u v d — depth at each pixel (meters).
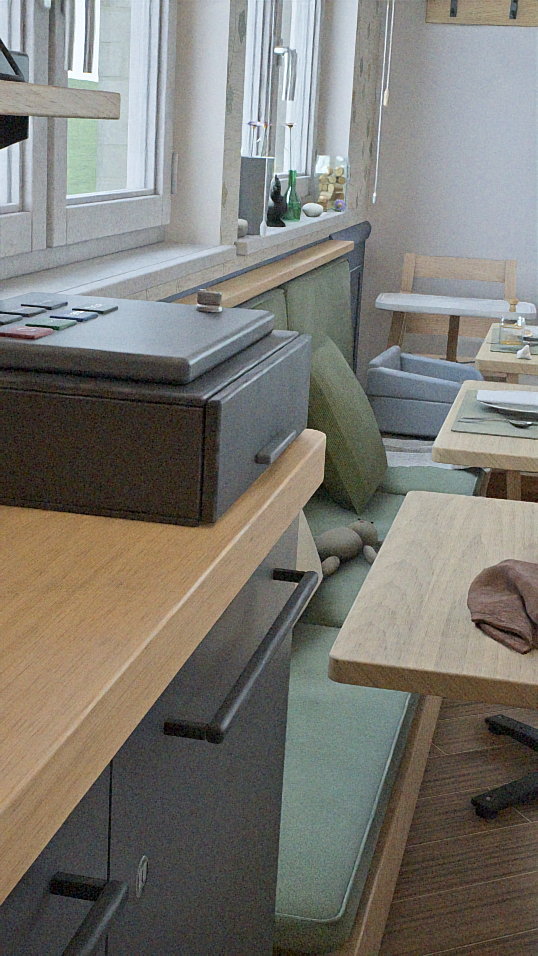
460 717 3.088
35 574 0.826
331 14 4.120
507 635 1.460
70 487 0.951
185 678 0.912
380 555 1.737
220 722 0.869
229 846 1.118
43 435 0.946
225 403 0.924
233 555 0.915
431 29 4.542
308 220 3.658
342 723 1.929
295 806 1.678
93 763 0.659
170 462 0.930
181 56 2.710
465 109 4.578
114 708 0.684
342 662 1.397
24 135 1.128
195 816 0.985
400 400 3.732
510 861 2.484
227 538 0.917
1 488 0.962
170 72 2.647
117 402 0.928
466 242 4.681
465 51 4.535
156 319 1.109
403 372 3.724
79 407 0.935
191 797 0.966
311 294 3.418
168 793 0.900
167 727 0.870
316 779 1.767
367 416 3.138
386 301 4.164
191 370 0.944
